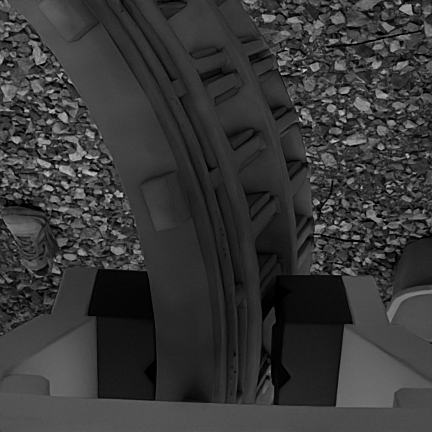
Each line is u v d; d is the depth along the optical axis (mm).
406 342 119
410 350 117
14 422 90
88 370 128
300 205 172
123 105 116
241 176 150
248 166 149
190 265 117
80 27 113
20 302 2721
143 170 116
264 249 150
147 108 116
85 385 128
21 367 115
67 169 1992
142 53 118
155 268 118
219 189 123
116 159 118
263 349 153
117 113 116
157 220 113
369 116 1713
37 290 2620
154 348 129
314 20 1498
